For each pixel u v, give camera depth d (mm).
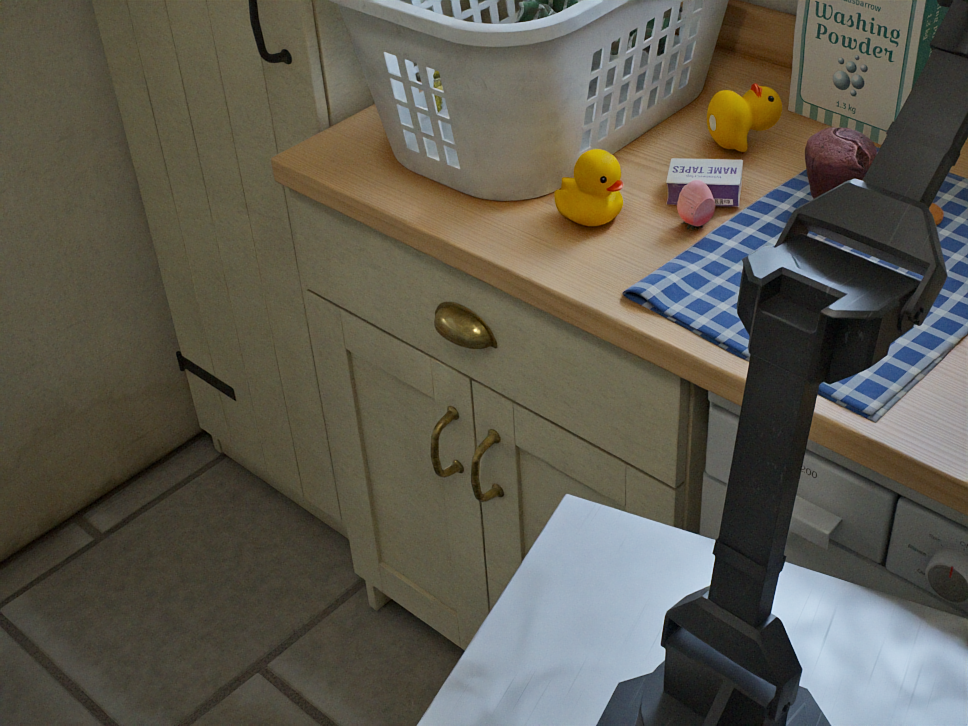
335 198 1613
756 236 1460
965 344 1291
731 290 1381
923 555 1244
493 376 1599
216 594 2292
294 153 1678
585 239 1480
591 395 1480
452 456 1762
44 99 2069
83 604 2292
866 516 1271
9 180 2079
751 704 919
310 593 2281
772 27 1771
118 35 1994
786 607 1156
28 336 2223
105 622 2256
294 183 1662
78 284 2258
